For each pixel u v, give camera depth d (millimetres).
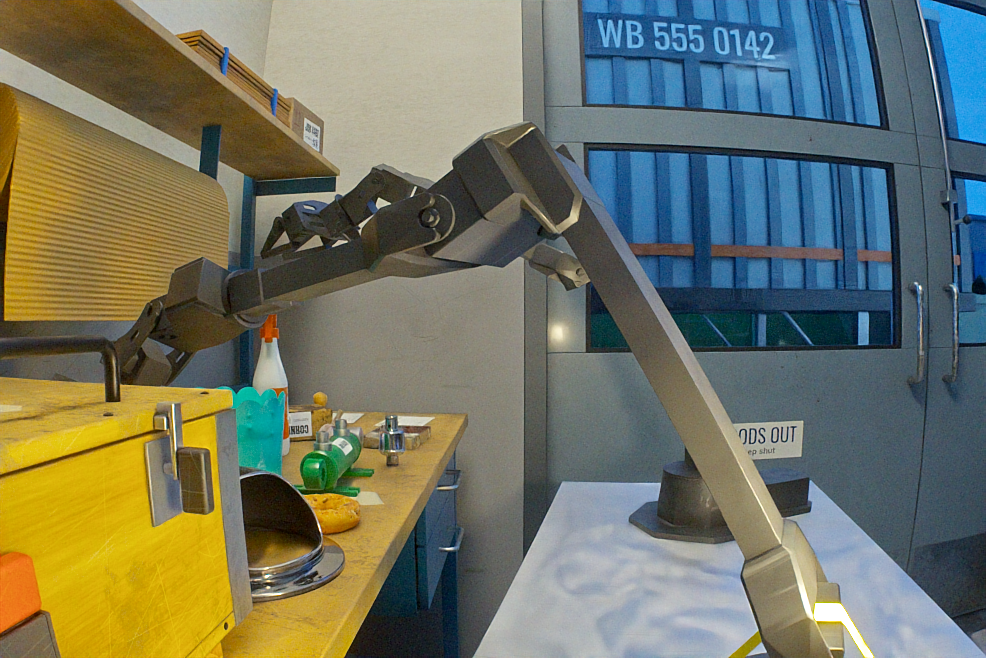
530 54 1699
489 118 1701
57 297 600
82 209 641
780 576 276
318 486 770
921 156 1776
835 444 1791
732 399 1805
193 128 1120
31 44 640
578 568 745
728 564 724
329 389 1718
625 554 787
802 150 1795
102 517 254
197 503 310
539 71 1698
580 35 1827
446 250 351
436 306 1707
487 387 1702
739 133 1803
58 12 579
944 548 1769
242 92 990
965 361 1770
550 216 339
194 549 344
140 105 954
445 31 1706
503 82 1700
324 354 1719
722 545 795
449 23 1705
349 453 890
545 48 1825
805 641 253
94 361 989
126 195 737
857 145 1787
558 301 1824
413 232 345
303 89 1721
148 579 287
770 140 1799
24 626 169
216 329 477
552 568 748
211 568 363
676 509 868
